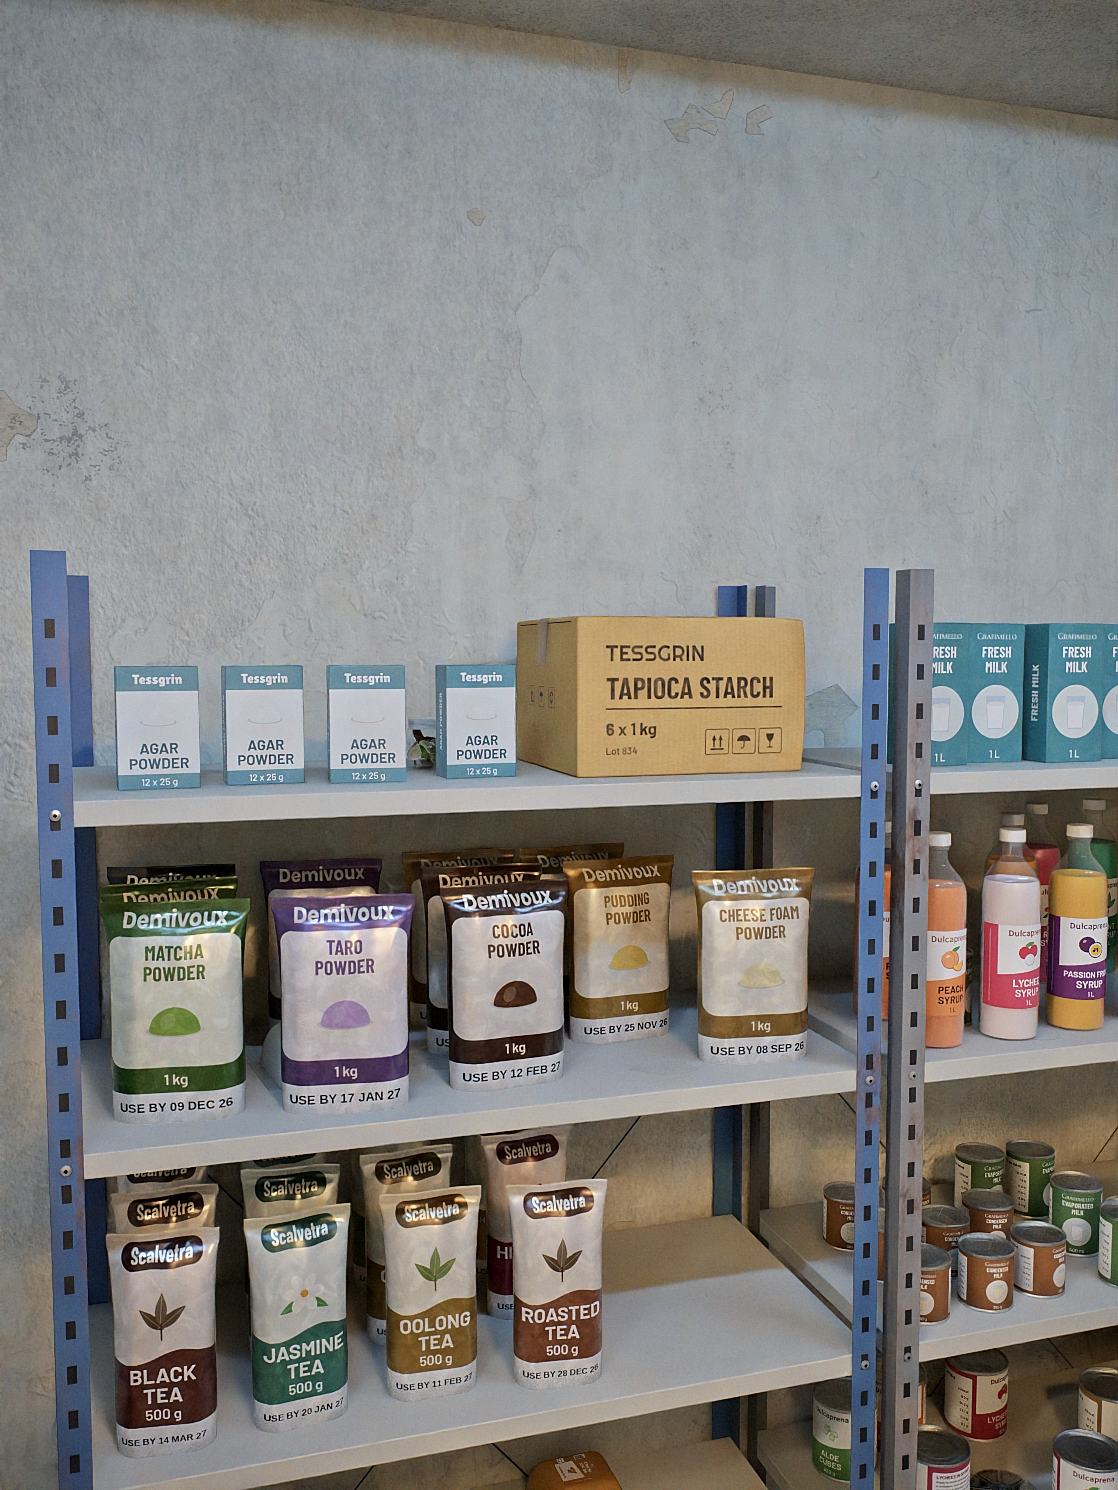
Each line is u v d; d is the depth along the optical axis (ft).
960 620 7.155
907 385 6.956
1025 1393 7.434
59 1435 4.567
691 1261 6.394
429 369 6.182
